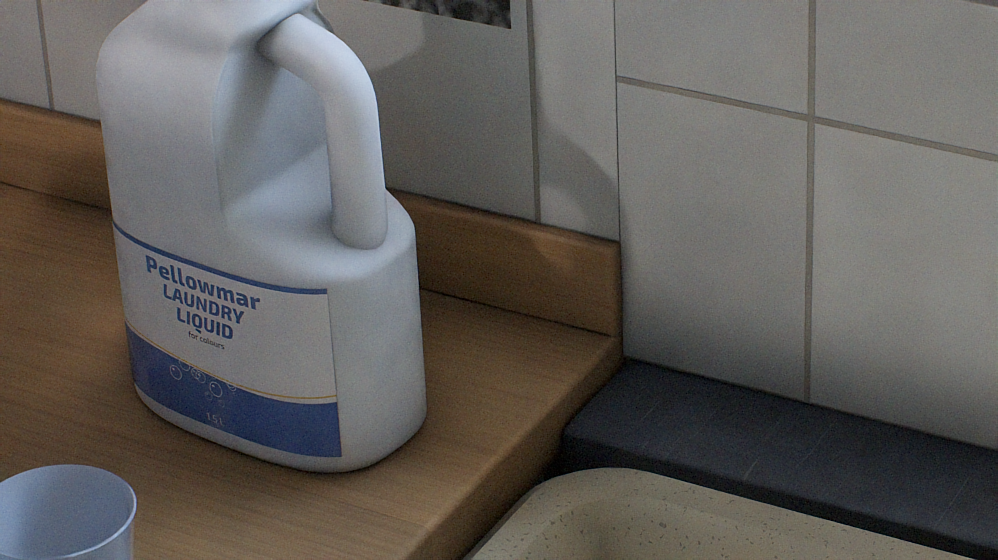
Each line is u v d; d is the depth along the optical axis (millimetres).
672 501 1223
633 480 1238
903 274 1230
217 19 1137
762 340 1286
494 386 1285
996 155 1177
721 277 1280
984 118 1171
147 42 1165
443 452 1237
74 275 1388
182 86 1151
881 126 1198
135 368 1262
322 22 1196
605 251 1297
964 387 1243
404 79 1316
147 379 1254
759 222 1255
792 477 1239
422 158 1333
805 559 1192
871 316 1249
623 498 1227
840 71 1195
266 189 1186
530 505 1223
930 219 1209
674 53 1233
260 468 1228
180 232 1189
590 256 1303
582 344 1316
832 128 1211
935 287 1225
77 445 1247
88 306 1359
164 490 1214
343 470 1218
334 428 1204
